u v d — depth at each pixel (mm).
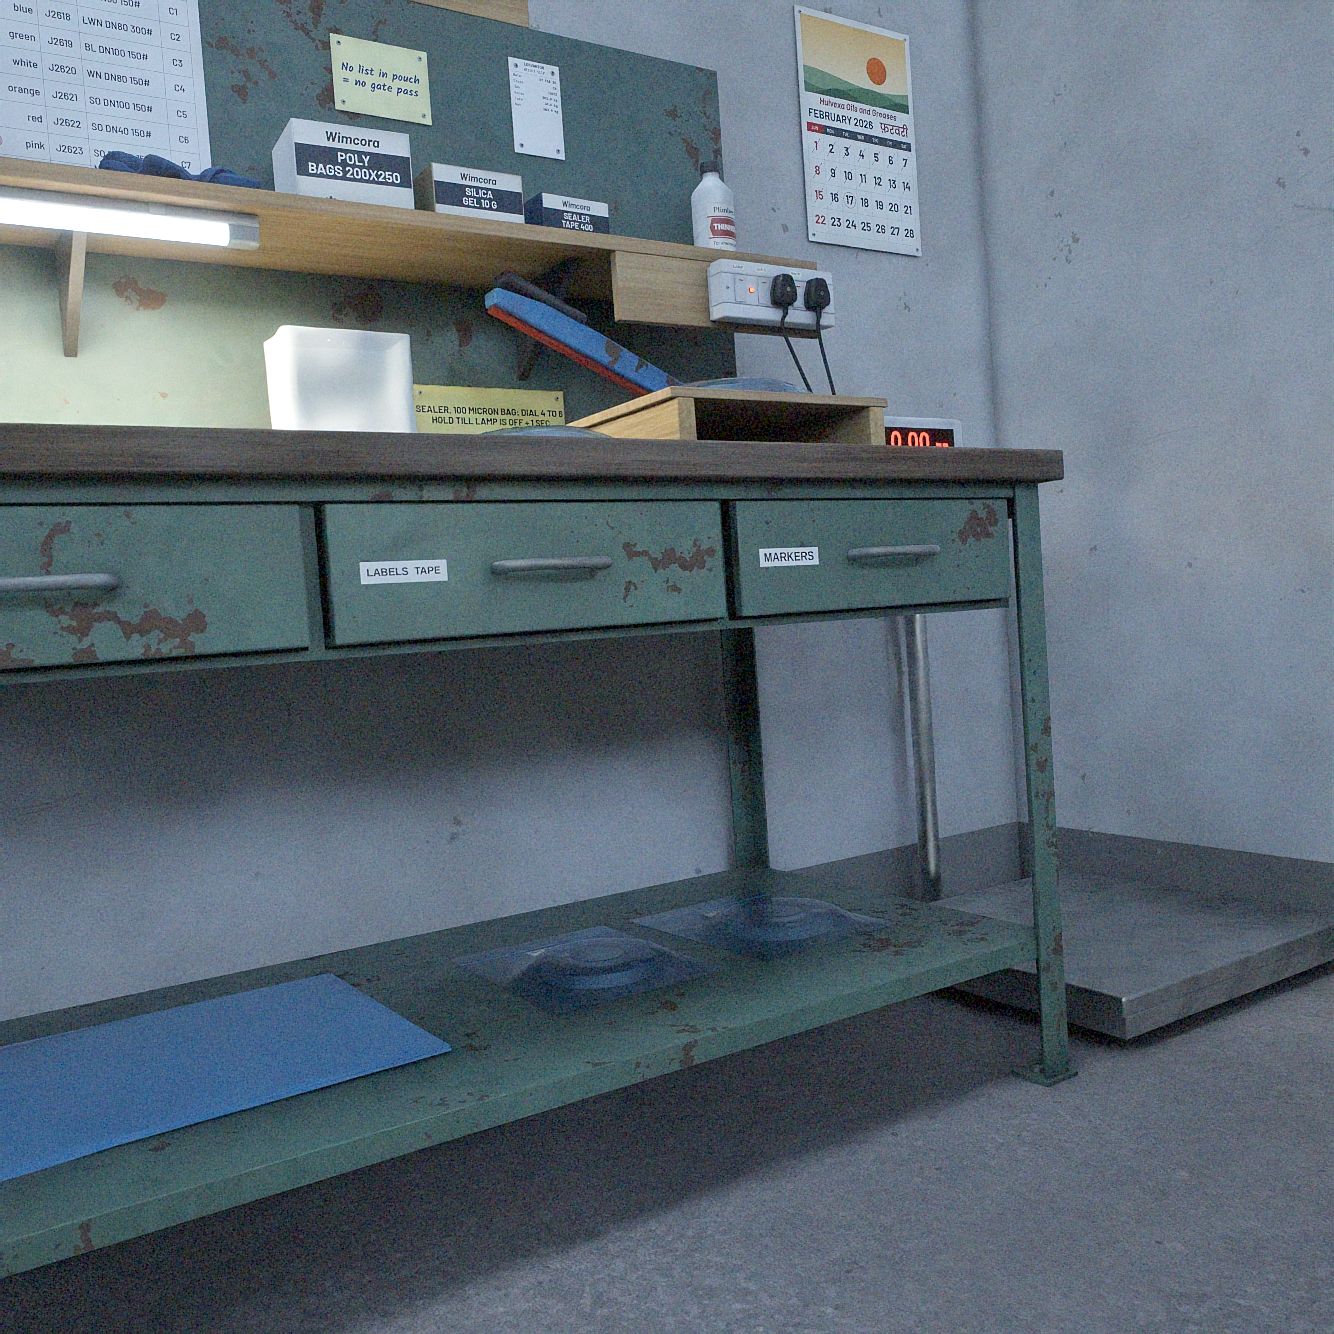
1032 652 1616
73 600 987
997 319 2615
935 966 1531
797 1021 1409
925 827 2408
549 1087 1235
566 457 1208
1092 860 2522
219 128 1699
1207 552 2246
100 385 1618
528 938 1808
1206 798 2290
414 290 1855
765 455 1343
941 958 1564
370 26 1816
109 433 982
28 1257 979
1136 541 2371
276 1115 1193
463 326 1899
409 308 1851
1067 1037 1656
